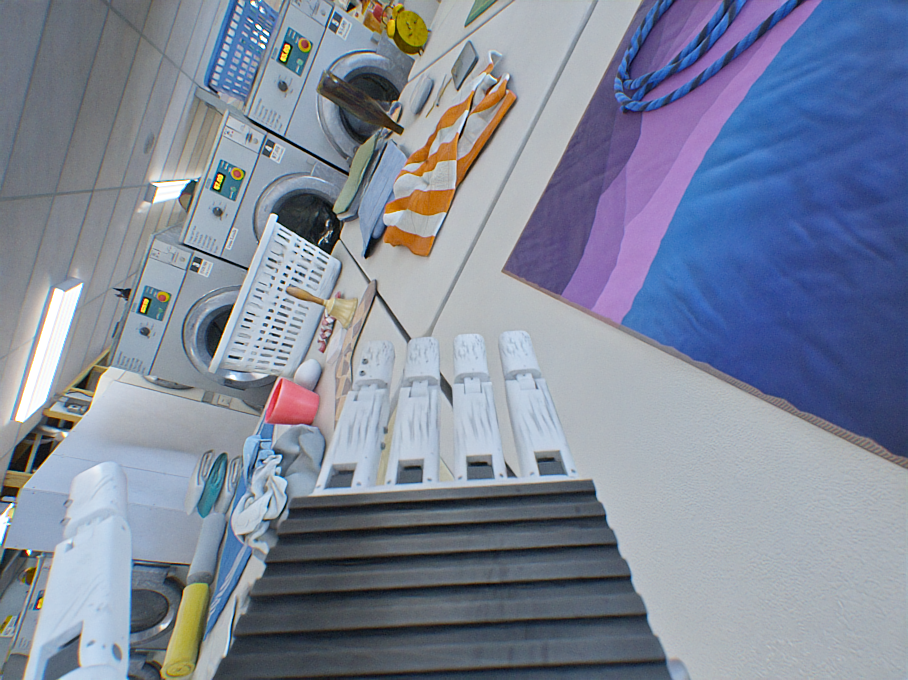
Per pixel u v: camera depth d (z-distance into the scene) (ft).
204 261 8.010
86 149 9.756
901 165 0.644
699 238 0.902
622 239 1.096
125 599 0.353
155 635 10.414
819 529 0.585
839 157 0.722
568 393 1.076
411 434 0.441
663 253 0.969
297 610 0.256
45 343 11.104
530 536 0.285
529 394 0.484
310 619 0.245
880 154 0.672
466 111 2.228
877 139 0.683
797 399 0.655
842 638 0.532
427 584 0.259
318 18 7.227
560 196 1.410
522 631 0.235
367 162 4.319
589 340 1.077
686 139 1.026
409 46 4.689
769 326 0.725
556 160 1.515
